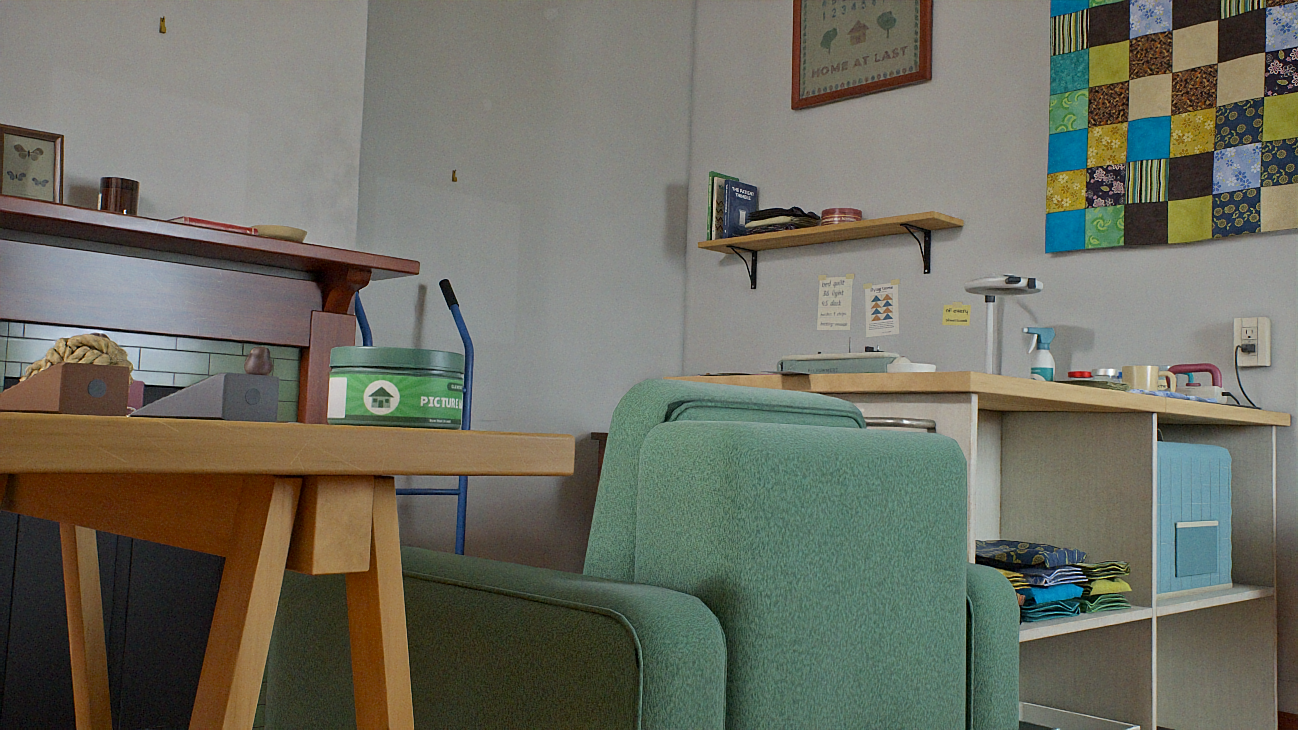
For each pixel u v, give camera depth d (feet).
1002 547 7.100
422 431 2.580
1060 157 10.408
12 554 7.723
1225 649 9.041
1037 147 10.716
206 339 8.601
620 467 4.041
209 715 2.464
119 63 8.243
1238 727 8.937
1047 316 10.516
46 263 7.751
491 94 11.839
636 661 3.281
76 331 7.969
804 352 12.443
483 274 11.710
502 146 11.921
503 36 11.967
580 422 12.574
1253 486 8.987
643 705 3.274
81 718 4.159
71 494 3.581
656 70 13.536
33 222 7.400
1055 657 7.706
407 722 2.733
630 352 13.128
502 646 3.627
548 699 3.456
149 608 8.312
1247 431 9.047
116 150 8.211
